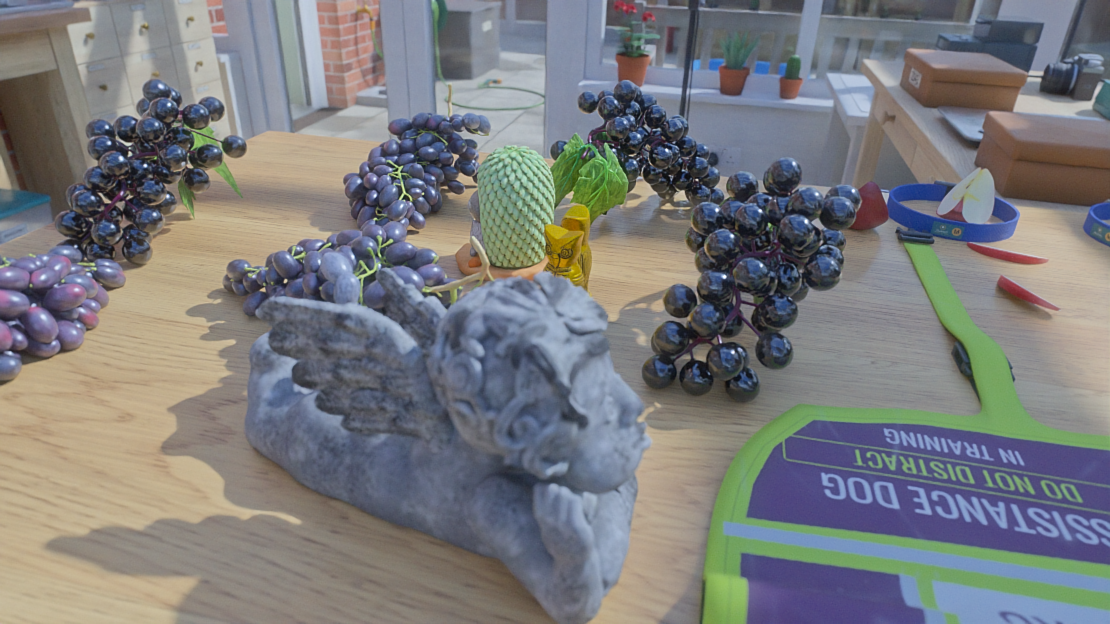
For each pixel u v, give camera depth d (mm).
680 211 817
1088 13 6937
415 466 370
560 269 524
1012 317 617
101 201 620
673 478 424
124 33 2635
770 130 2844
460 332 308
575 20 2931
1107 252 752
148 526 378
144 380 493
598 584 321
